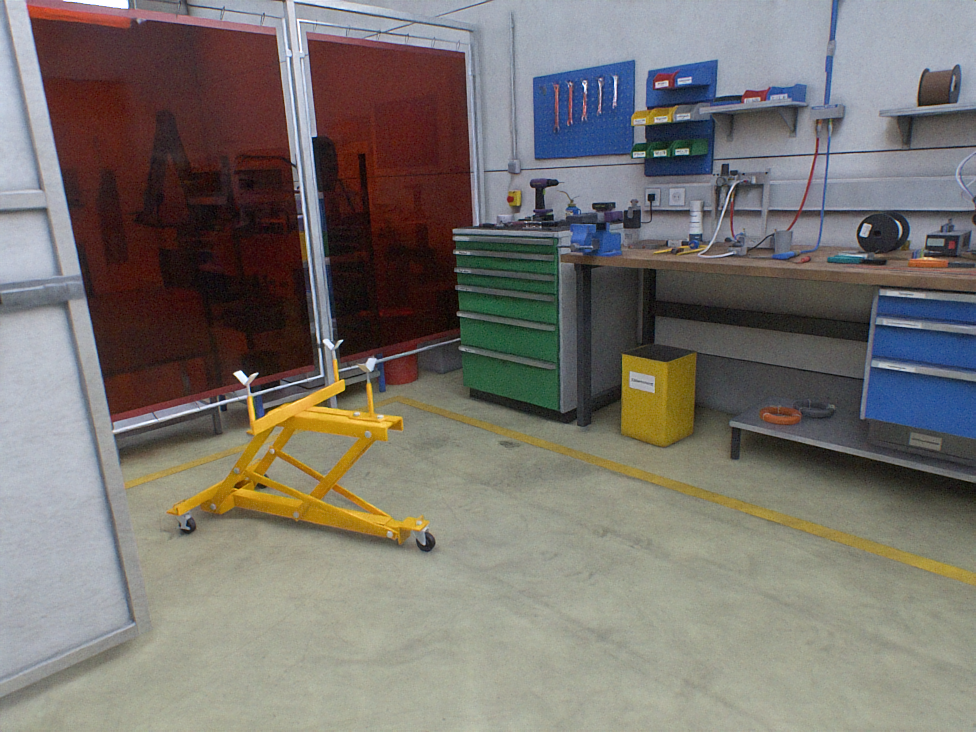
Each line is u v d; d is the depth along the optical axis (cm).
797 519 248.1
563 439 332.5
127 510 182.0
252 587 221.0
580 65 376.0
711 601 203.6
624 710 163.9
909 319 224.5
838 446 266.2
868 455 259.0
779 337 330.7
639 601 205.1
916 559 220.2
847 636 186.1
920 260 237.9
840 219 299.9
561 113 389.6
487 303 366.9
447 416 371.6
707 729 157.3
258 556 239.4
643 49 347.7
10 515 165.0
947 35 259.2
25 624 171.3
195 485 299.1
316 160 402.0
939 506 253.0
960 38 256.7
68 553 175.4
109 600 184.5
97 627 183.5
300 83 341.2
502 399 384.0
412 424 362.0
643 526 248.1
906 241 276.2
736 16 312.0
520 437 337.3
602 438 331.6
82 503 175.7
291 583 222.3
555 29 382.3
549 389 348.5
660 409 313.1
